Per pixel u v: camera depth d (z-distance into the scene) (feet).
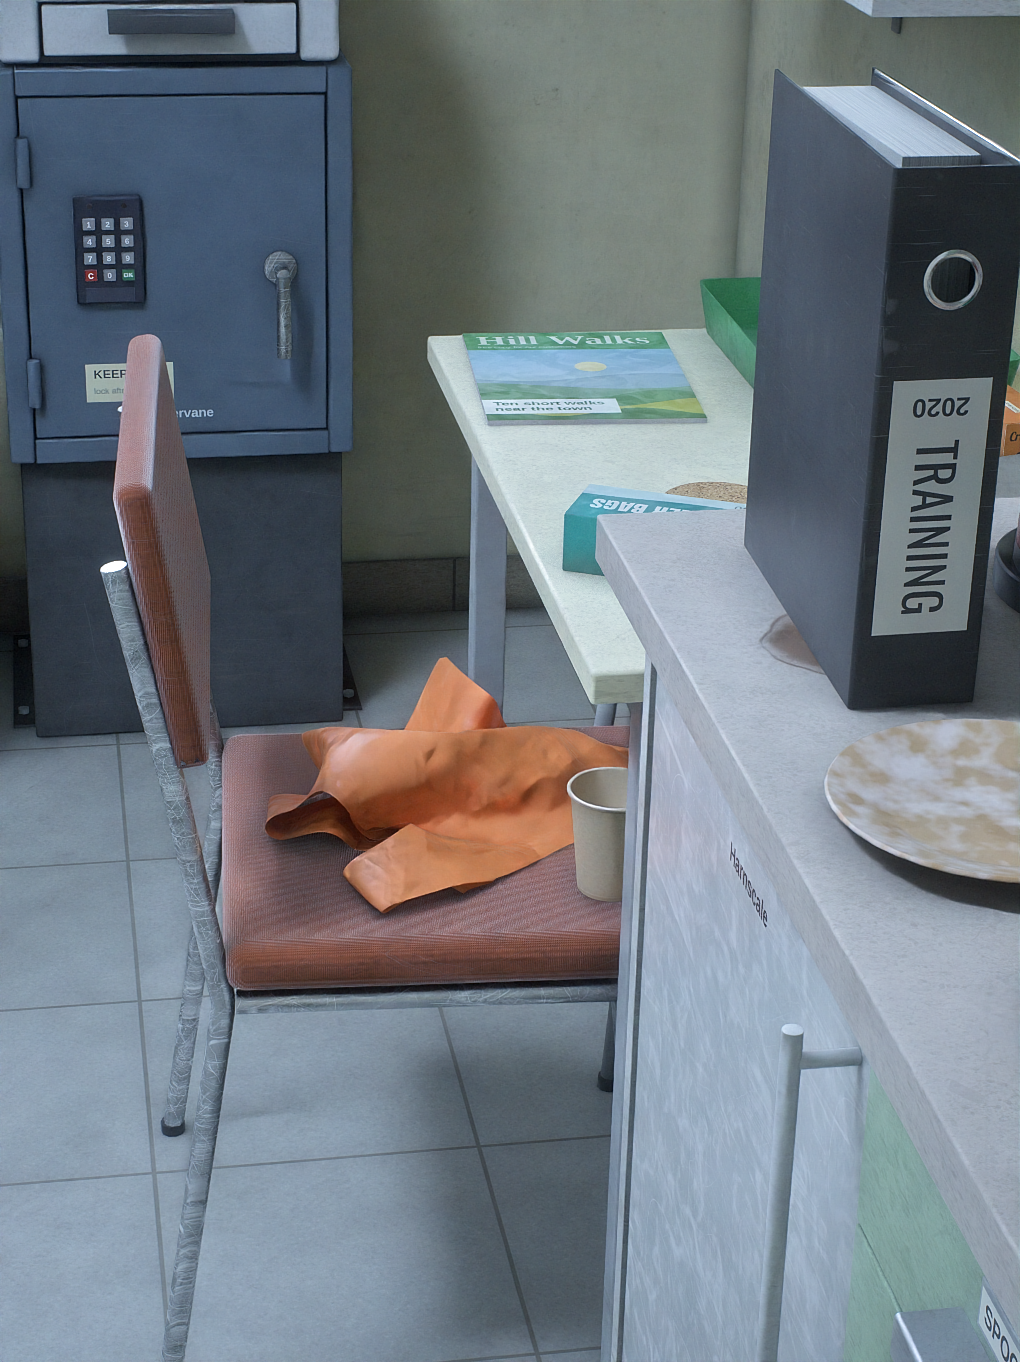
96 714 11.491
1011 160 4.642
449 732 7.475
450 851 7.291
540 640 12.605
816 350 5.071
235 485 11.161
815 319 5.068
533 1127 8.837
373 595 12.794
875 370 4.685
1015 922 4.231
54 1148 8.660
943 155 4.768
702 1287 5.788
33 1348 7.728
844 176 4.829
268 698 11.603
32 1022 9.367
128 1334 7.797
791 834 4.493
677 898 5.837
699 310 12.511
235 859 7.389
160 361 7.384
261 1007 7.009
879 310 4.645
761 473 5.543
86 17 10.177
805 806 4.591
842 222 4.855
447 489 12.668
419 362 12.375
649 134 12.109
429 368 12.396
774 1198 4.592
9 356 10.673
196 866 6.828
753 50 11.942
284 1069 9.126
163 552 6.486
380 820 7.452
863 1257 4.347
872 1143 4.263
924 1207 4.012
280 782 7.822
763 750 4.793
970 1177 3.594
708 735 4.954
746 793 4.694
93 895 10.221
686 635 5.271
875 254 4.655
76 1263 8.103
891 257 4.591
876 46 10.182
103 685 11.439
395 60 11.763
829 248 4.949
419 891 7.123
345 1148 8.699
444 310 12.290
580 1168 8.626
